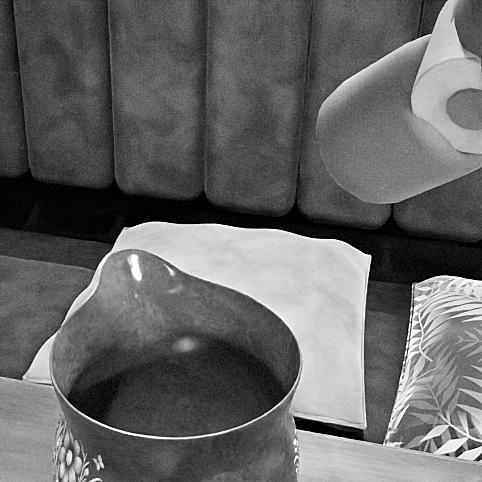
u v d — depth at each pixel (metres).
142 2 1.090
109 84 1.189
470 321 0.877
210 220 1.322
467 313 0.893
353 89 0.110
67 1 1.113
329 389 0.822
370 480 0.394
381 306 1.239
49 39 1.146
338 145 0.111
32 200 1.380
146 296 0.333
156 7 1.090
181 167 1.200
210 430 0.362
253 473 0.269
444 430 0.765
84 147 1.219
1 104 1.216
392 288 1.291
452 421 0.765
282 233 1.058
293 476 0.292
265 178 1.177
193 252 0.985
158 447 0.245
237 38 1.086
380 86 0.104
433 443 0.765
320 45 1.070
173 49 1.113
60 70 1.166
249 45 1.087
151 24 1.103
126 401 0.348
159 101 1.155
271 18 1.063
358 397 0.827
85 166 1.234
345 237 1.282
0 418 0.423
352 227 1.204
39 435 0.412
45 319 1.016
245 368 0.336
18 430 0.415
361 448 0.415
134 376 0.344
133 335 0.331
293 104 1.122
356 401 0.821
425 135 0.101
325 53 1.071
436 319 0.912
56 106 1.195
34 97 1.196
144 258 0.339
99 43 1.146
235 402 0.351
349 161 0.110
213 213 1.314
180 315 0.330
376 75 0.106
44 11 1.127
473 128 0.098
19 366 0.932
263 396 0.337
